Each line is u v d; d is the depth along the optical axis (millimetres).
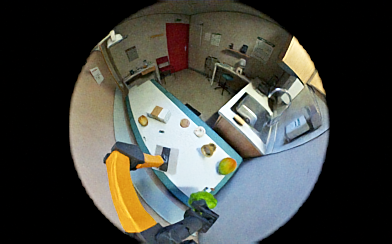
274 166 234
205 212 114
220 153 575
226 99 1876
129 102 760
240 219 114
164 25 563
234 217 147
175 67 2284
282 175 142
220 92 1993
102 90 230
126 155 123
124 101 798
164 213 176
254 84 860
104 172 87
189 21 715
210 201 203
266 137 448
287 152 195
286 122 310
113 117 357
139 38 529
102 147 145
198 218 97
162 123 655
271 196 112
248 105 741
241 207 187
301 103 160
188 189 427
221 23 539
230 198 316
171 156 525
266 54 613
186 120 671
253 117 722
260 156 429
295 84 186
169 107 743
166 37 998
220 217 196
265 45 457
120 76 947
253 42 597
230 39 874
